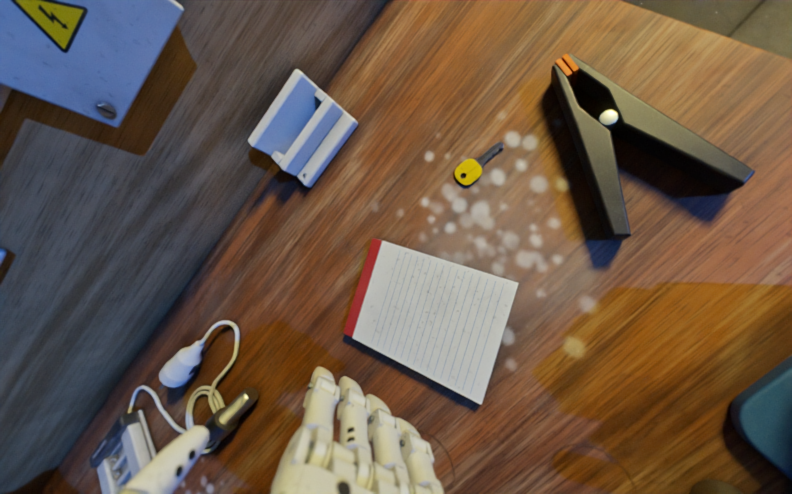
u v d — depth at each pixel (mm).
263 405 347
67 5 184
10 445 436
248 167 384
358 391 175
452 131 293
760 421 171
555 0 267
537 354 234
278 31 303
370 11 351
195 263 433
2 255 272
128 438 413
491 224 264
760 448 170
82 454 503
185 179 342
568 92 231
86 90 214
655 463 196
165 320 455
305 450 106
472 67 293
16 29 178
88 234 315
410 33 331
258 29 291
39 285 317
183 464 108
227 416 337
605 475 206
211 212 393
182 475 108
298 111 338
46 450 491
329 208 346
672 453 193
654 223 214
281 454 327
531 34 272
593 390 216
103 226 319
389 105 330
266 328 362
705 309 196
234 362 378
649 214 216
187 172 338
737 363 186
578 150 236
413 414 270
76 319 370
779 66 197
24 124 233
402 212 304
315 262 344
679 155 199
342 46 358
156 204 340
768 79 199
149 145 297
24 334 341
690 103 215
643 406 203
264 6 282
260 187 403
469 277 256
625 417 206
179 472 105
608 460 207
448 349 255
